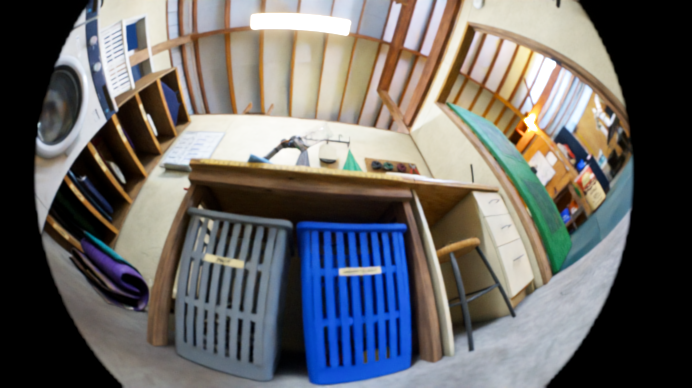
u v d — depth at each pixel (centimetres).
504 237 63.5
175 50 151.2
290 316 75.1
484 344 25.5
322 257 91.0
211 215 54.2
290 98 335.2
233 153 150.6
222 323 33.6
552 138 318.4
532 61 223.0
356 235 112.9
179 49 158.9
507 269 50.2
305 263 53.2
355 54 316.6
